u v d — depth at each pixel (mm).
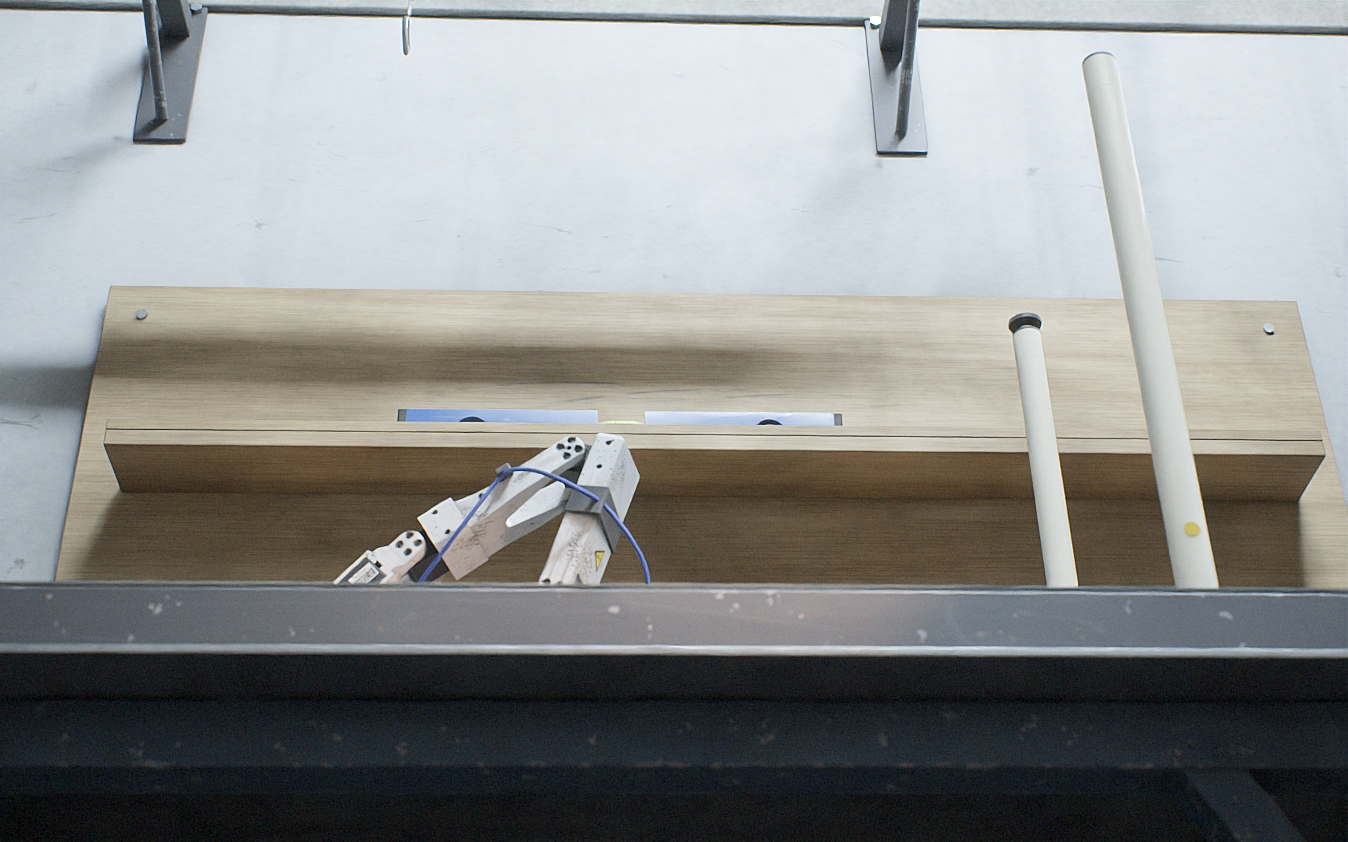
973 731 1061
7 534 1906
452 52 2298
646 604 1040
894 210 2192
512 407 1994
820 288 2124
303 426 1862
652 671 1036
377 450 1858
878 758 1050
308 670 1027
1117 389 2042
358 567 1371
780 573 1898
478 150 2213
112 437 1845
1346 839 1261
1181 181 2236
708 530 1922
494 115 2245
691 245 2150
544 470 1394
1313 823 1236
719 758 1045
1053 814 1216
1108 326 2088
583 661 1024
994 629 1041
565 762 1040
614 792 1071
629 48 2315
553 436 1869
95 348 2035
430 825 1212
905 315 2084
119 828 1206
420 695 1055
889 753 1052
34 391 2001
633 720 1056
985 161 2240
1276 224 2206
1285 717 1075
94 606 1024
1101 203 2212
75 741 1034
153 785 1050
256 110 2232
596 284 2113
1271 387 2052
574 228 2156
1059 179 2229
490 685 1046
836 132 2254
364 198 2166
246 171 2180
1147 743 1062
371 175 2185
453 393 2000
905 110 2229
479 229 2149
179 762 1030
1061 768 1054
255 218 2143
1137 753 1059
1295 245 2190
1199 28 2372
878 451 1877
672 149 2228
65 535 1886
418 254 2125
